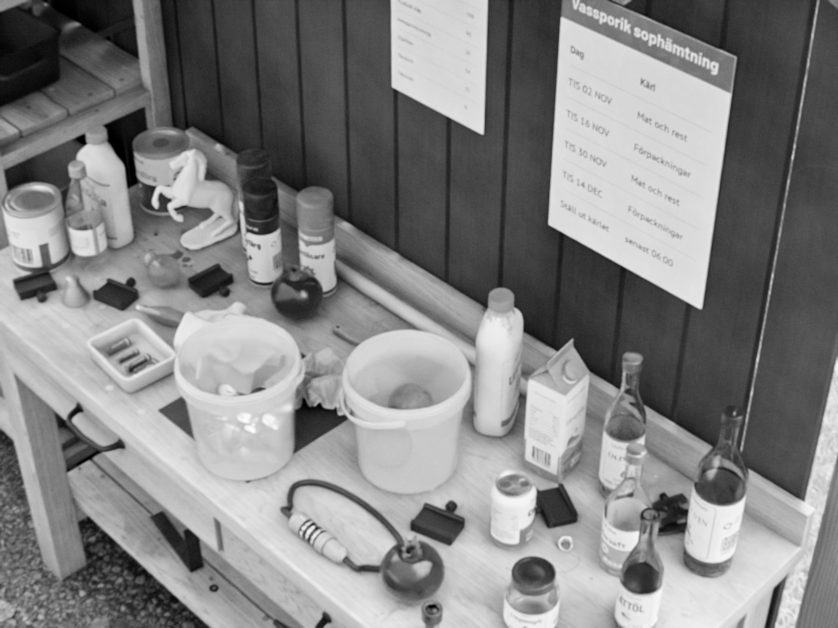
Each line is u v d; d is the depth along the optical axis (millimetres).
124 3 2997
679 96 2031
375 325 2612
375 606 2098
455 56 2329
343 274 2698
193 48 2878
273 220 2617
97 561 3177
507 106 2307
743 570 2171
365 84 2531
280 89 2721
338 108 2616
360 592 2118
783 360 2105
